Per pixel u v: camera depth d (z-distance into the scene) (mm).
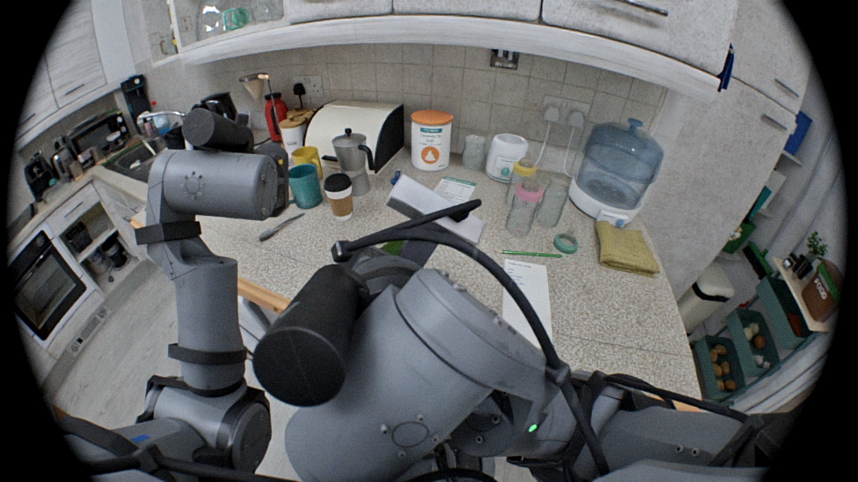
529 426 135
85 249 1020
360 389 99
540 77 717
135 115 1237
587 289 503
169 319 1274
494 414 155
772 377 632
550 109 738
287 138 872
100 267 1240
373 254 275
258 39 588
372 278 173
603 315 453
